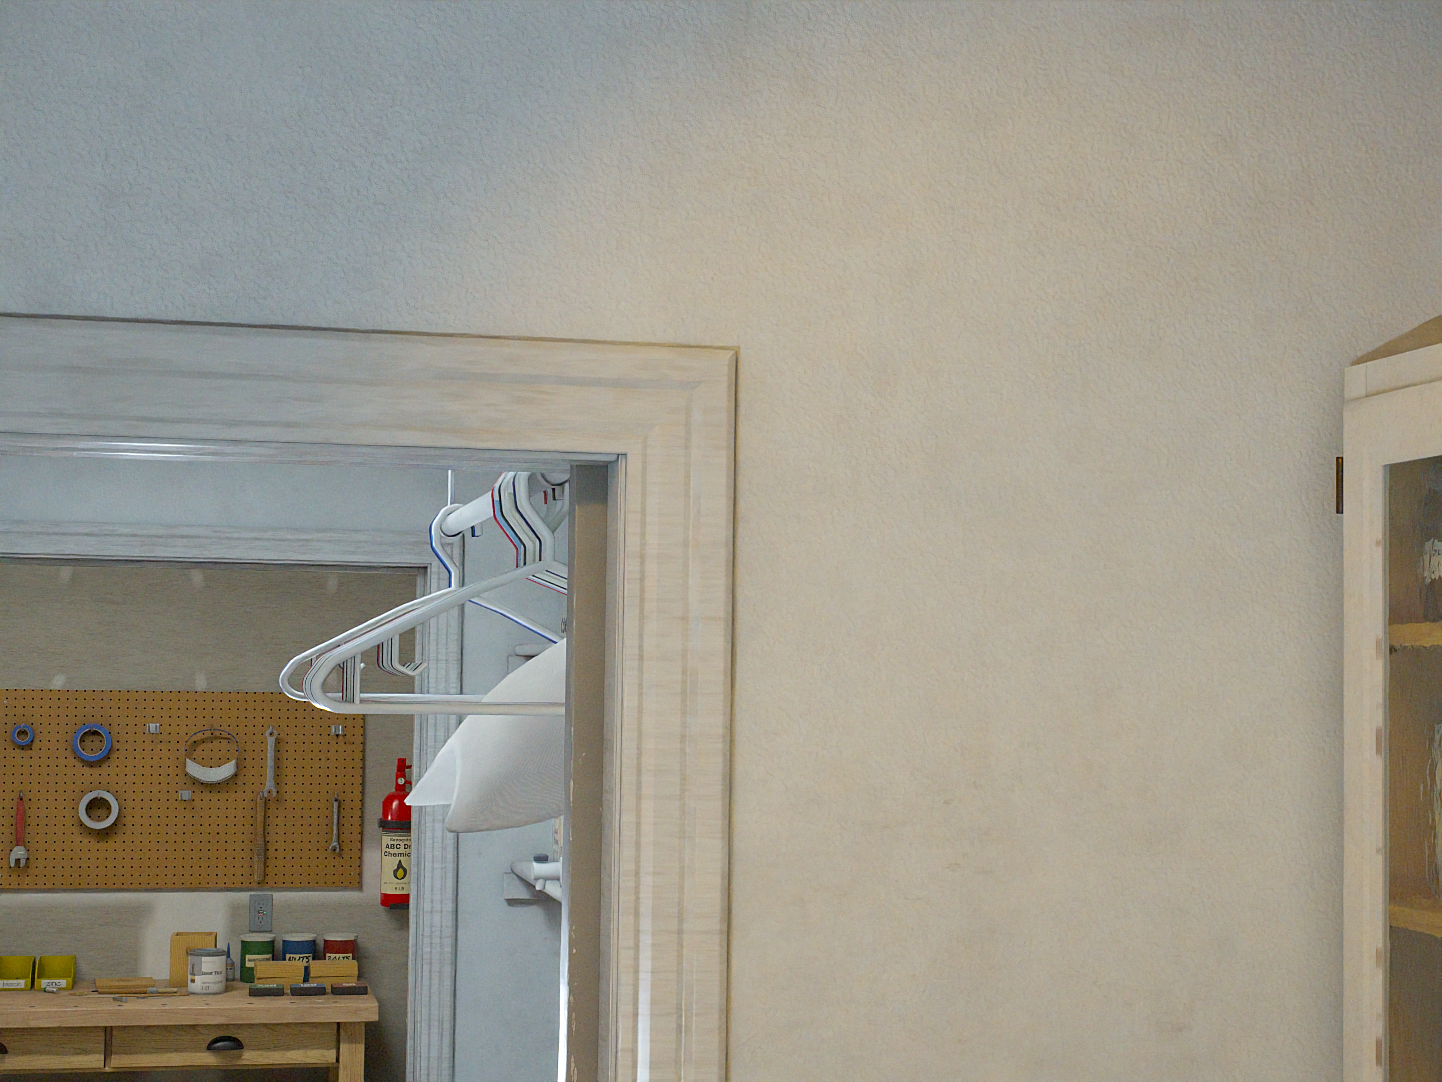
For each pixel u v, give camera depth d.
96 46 1.768
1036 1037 1.897
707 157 1.872
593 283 1.846
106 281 1.761
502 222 1.832
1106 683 1.927
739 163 1.878
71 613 7.022
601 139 1.853
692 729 1.832
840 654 1.876
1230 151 1.977
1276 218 1.983
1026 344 1.926
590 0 1.857
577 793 1.875
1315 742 1.967
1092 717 1.922
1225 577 1.956
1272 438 1.972
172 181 1.776
